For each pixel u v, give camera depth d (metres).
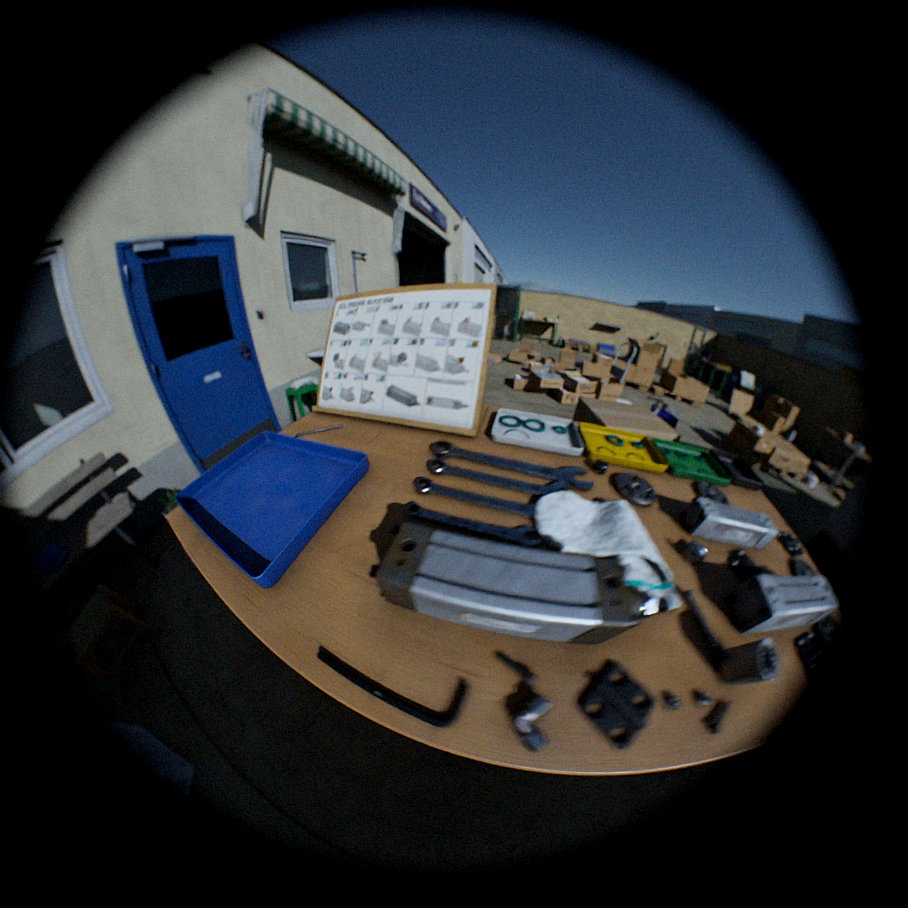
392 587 0.159
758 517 0.161
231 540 0.232
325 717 0.471
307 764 0.306
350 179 1.939
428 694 0.125
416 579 0.159
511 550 0.178
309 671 0.131
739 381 3.518
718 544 0.187
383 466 0.378
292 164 1.212
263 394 1.999
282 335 2.036
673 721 0.060
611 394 2.662
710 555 0.179
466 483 0.341
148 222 0.502
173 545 0.969
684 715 0.060
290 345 2.170
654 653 0.117
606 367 2.604
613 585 0.143
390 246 3.268
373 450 0.418
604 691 0.101
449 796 0.263
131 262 0.538
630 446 0.404
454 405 0.454
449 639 0.165
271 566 0.190
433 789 0.286
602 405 1.498
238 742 0.290
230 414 1.687
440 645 0.160
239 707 0.407
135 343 0.775
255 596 0.180
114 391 0.705
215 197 0.828
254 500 0.297
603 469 0.334
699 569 0.170
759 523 0.152
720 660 0.077
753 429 1.392
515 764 0.073
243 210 1.096
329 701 0.527
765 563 0.130
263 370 1.935
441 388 0.459
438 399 0.463
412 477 0.354
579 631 0.128
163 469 1.134
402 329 0.477
